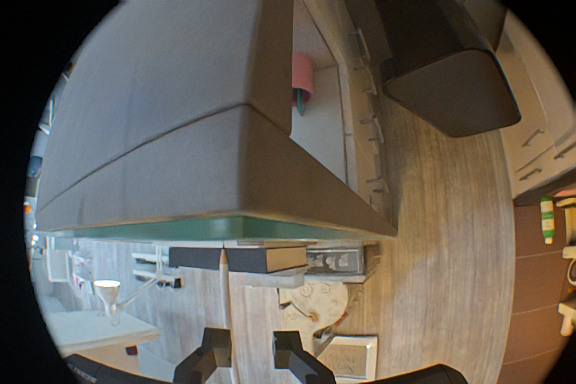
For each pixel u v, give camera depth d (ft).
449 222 3.705
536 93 1.941
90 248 7.978
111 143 0.403
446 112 1.999
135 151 0.353
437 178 3.827
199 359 0.329
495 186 3.442
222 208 0.270
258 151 0.294
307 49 1.506
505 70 2.618
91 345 2.698
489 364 3.105
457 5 1.165
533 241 3.086
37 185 2.168
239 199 0.263
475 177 3.587
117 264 6.839
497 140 3.450
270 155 0.321
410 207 3.955
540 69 1.626
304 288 3.125
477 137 3.596
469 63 1.242
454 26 1.164
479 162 3.570
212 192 0.275
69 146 0.592
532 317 2.909
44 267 11.251
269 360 4.573
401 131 4.092
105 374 0.210
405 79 1.579
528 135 2.500
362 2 2.646
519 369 2.810
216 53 0.306
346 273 2.664
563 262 2.755
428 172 3.887
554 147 1.851
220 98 0.288
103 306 7.337
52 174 0.716
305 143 1.731
